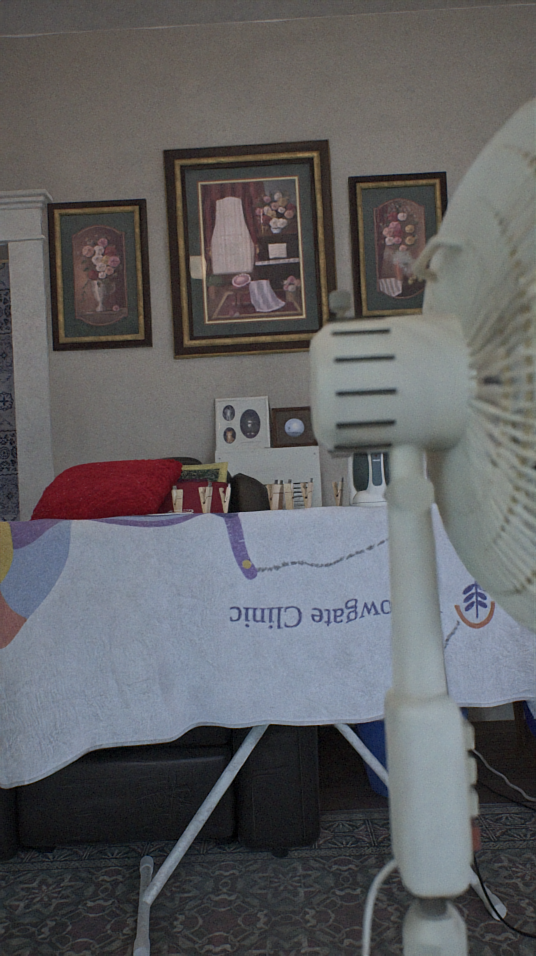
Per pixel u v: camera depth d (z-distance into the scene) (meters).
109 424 2.869
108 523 1.447
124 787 1.757
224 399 2.844
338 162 2.883
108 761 1.765
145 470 2.080
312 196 2.857
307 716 1.468
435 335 0.587
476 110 2.880
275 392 2.863
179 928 1.534
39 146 2.904
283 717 1.457
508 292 0.508
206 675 1.453
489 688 1.536
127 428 2.868
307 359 2.864
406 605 0.614
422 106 2.884
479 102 2.881
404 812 0.598
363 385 0.580
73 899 1.670
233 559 1.455
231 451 2.729
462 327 0.589
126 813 1.753
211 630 1.444
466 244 0.590
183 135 2.896
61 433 2.871
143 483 1.990
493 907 1.451
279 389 2.863
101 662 1.443
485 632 1.528
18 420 2.855
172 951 1.458
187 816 1.754
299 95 2.893
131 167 2.896
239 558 1.457
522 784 2.192
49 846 1.857
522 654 1.544
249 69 2.899
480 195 0.558
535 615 0.587
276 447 2.793
